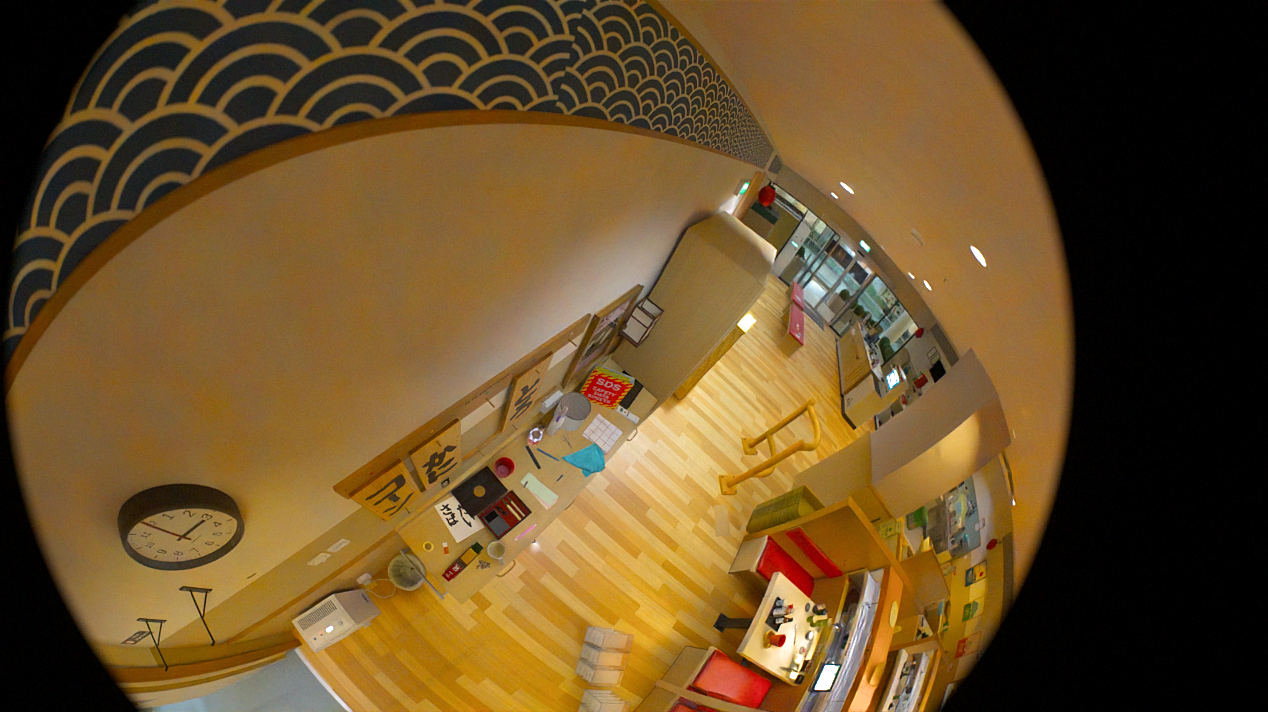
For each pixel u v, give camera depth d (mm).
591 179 591
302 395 395
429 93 240
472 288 569
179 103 60
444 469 1082
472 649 1489
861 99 227
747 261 1406
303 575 794
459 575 1198
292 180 208
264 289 254
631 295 1422
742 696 1001
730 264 1358
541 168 467
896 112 156
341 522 780
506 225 513
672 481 2670
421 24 167
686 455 2881
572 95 370
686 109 611
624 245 1002
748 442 3104
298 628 895
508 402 1144
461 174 367
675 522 2407
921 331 3620
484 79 267
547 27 245
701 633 1722
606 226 801
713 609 1876
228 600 437
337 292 345
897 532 1185
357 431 573
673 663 1529
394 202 324
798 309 5020
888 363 4905
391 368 539
